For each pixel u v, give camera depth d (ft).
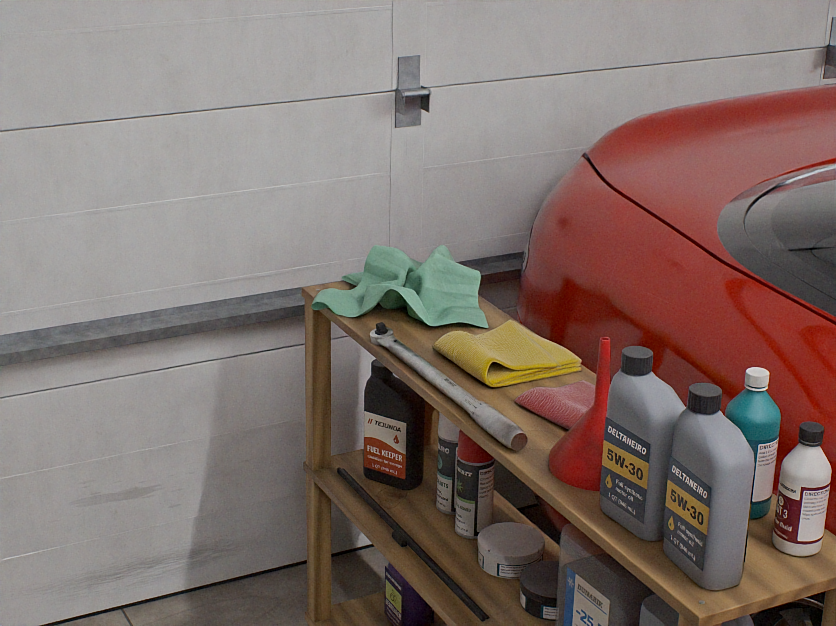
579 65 10.654
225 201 9.752
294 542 10.932
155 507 10.296
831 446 6.907
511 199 10.784
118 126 9.243
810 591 6.127
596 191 9.236
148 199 9.501
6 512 9.793
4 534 9.839
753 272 7.929
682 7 10.898
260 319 9.987
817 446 6.183
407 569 8.376
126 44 9.094
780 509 6.287
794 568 6.222
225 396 10.256
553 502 6.762
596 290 8.661
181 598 10.614
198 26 9.265
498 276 10.764
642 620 6.831
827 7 11.524
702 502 5.950
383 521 8.863
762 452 6.458
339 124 9.939
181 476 10.308
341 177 10.084
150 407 10.020
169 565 10.505
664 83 11.054
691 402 5.992
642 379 6.311
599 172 9.507
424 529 8.787
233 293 10.013
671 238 8.469
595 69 10.729
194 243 9.754
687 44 11.029
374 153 10.137
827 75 11.740
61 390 9.682
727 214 8.602
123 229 9.493
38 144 9.051
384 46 9.897
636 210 8.862
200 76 9.379
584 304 8.783
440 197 10.501
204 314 9.882
